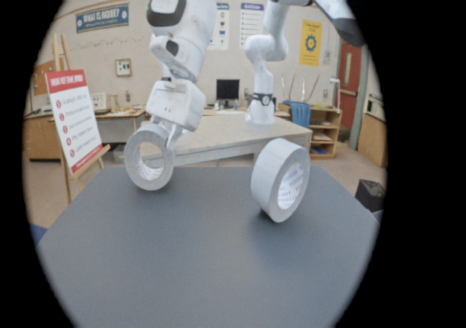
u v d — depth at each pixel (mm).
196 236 297
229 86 2893
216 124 963
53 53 942
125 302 201
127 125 3306
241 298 210
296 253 262
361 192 1701
